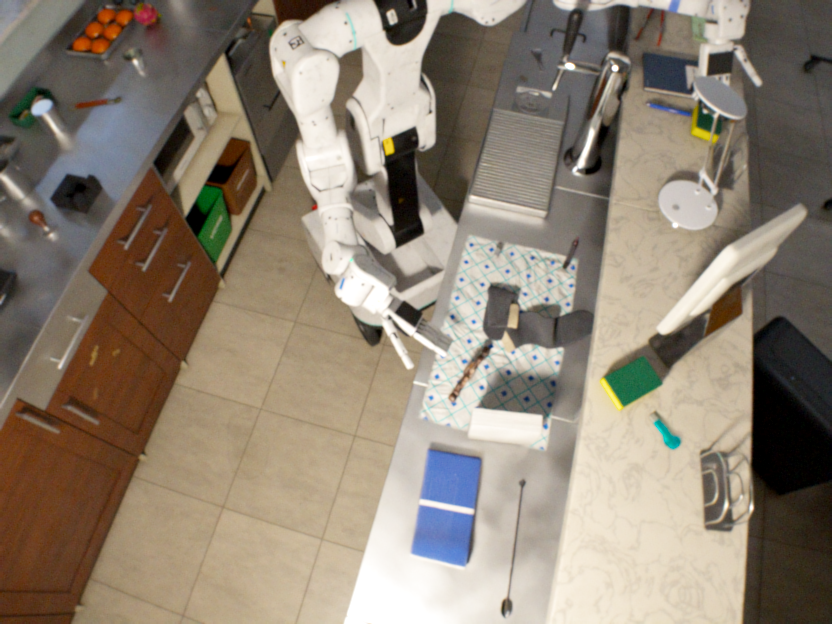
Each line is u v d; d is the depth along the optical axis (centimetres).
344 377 229.5
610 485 103.2
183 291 211.3
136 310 184.1
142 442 205.1
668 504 101.4
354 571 196.0
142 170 165.4
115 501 194.5
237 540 200.9
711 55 130.2
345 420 221.3
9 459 140.6
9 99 175.1
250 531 202.4
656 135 142.6
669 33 161.8
